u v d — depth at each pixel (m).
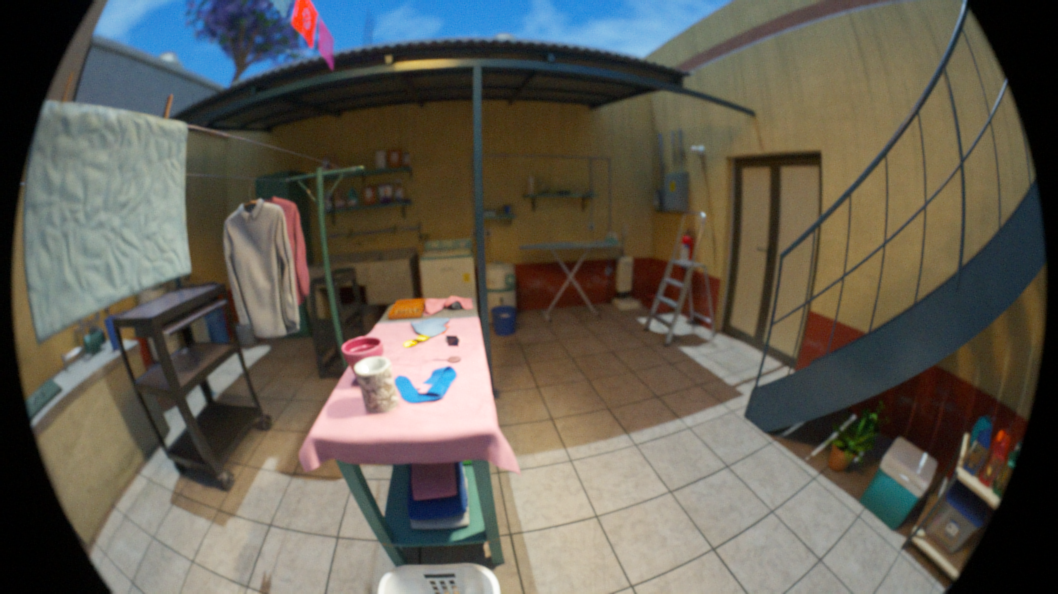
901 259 1.045
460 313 1.632
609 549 1.009
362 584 0.761
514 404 2.147
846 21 0.887
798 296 2.139
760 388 1.612
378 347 0.926
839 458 0.995
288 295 1.355
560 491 1.371
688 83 2.979
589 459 1.587
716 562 0.818
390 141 3.307
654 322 3.578
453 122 3.412
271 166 2.995
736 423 1.691
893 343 0.734
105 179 0.150
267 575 0.615
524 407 2.110
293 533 0.898
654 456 1.550
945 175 0.572
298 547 0.833
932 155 0.641
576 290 4.221
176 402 0.790
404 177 3.448
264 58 5.105
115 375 0.694
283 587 0.597
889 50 0.657
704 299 3.291
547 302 4.175
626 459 1.556
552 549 1.037
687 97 3.064
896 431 0.942
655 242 4.228
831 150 1.501
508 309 3.503
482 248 1.989
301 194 3.034
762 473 1.229
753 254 2.667
